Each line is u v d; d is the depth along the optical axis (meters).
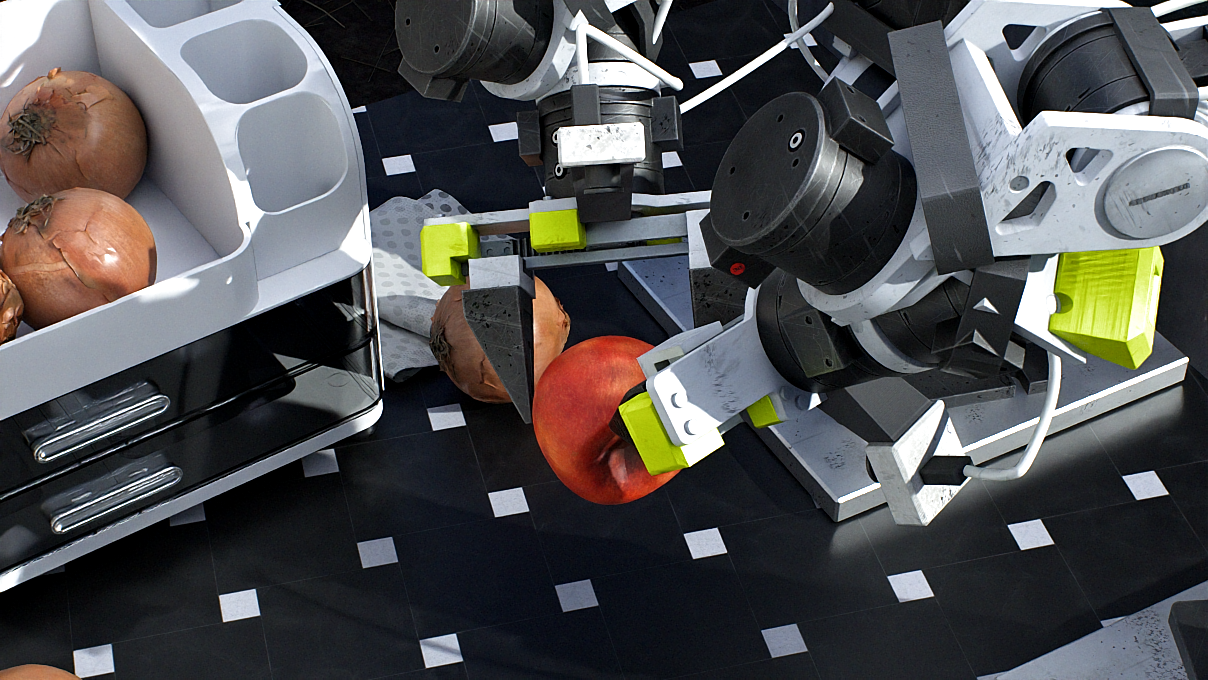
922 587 1.081
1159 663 1.021
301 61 1.059
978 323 0.719
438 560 1.095
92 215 0.993
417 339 1.222
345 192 1.067
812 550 1.101
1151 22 0.715
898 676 1.037
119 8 1.077
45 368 0.990
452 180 1.343
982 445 1.138
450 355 1.150
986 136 0.699
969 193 0.682
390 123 1.390
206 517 1.119
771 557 1.097
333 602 1.074
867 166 0.706
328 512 1.121
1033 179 0.683
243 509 1.123
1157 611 1.046
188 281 1.011
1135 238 0.705
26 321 1.004
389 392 1.192
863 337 0.764
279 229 1.055
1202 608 1.035
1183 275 2.156
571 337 1.228
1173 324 2.197
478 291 0.944
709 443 0.788
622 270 1.258
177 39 1.056
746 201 0.715
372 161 1.358
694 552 1.100
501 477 1.141
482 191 1.334
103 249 0.988
